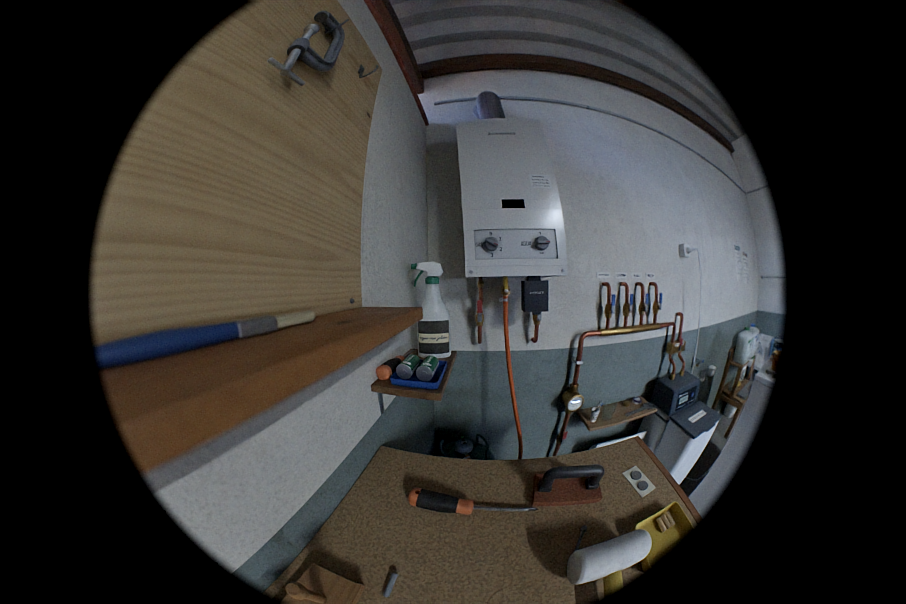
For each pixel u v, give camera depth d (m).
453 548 0.118
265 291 0.142
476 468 0.282
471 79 0.711
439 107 0.764
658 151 0.491
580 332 0.698
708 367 0.438
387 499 0.209
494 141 0.526
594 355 0.684
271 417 0.138
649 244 0.589
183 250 0.061
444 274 0.808
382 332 0.166
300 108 0.135
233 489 0.056
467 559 0.097
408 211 0.581
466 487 0.238
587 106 0.567
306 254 0.194
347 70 0.181
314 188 0.194
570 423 0.711
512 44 0.496
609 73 0.412
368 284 0.364
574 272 0.694
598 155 0.616
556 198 0.500
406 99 0.507
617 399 0.652
